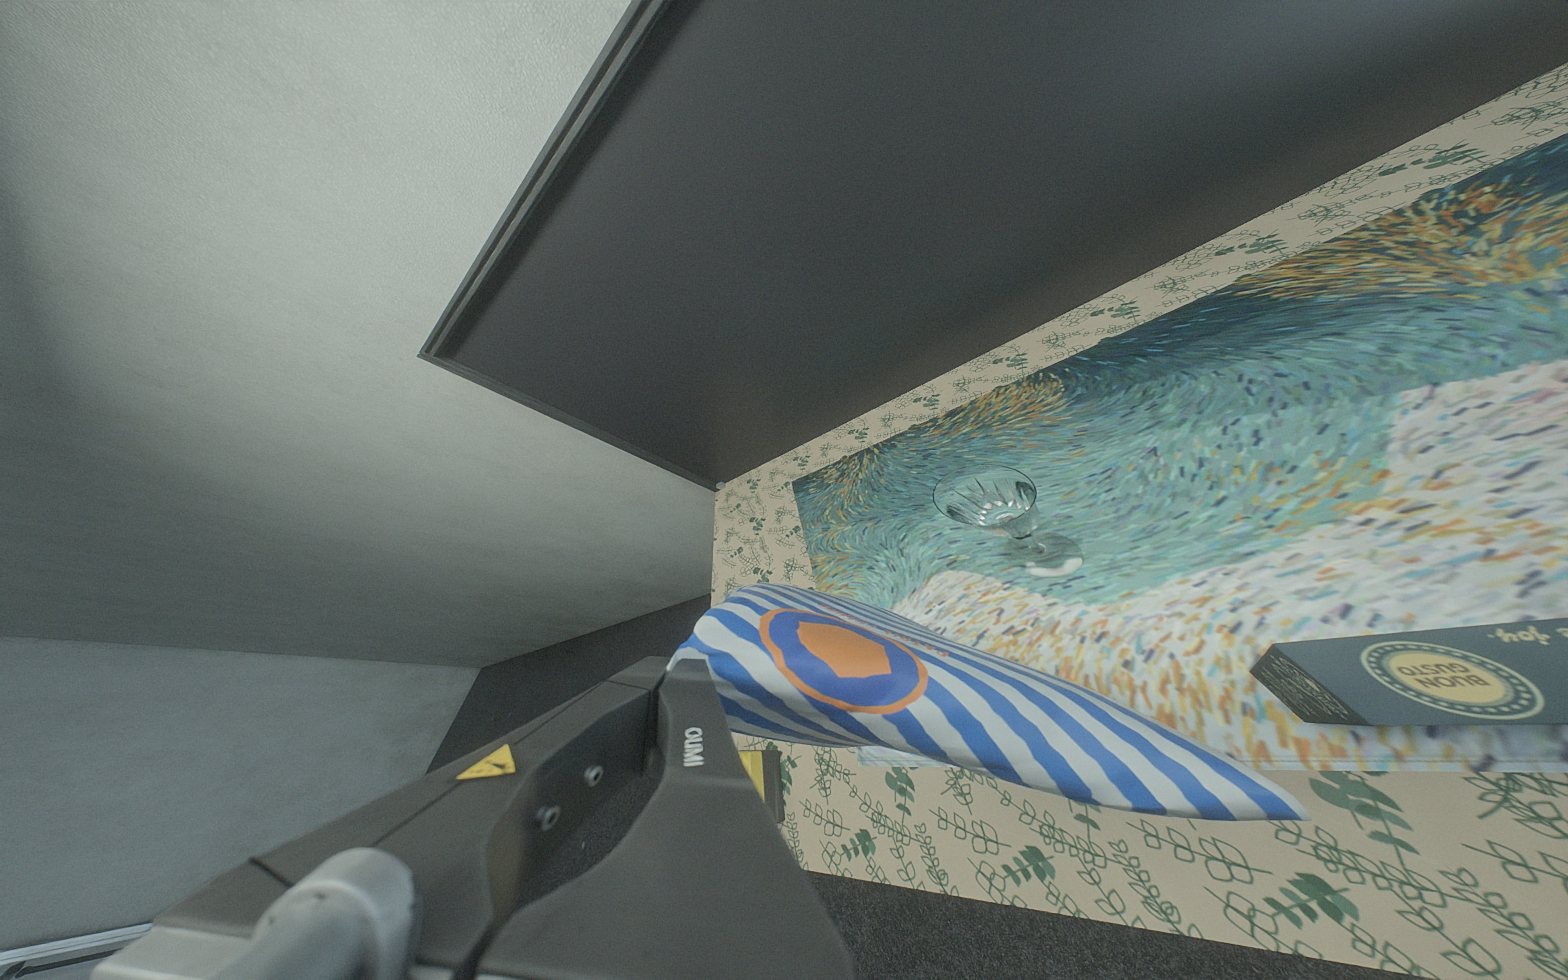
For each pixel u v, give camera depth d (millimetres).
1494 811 184
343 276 530
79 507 953
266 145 415
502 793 62
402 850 52
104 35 348
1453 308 307
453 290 552
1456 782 194
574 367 626
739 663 119
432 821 56
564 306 538
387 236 492
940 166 419
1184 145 411
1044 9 330
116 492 910
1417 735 207
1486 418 261
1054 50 350
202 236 482
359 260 514
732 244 478
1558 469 232
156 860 1663
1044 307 565
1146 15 334
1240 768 129
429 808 59
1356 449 291
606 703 89
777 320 568
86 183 434
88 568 1233
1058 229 477
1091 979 552
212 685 2054
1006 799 290
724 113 377
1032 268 516
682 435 776
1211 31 343
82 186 436
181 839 1729
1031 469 448
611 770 84
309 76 375
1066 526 385
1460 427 266
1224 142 410
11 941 1400
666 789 62
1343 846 201
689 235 468
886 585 471
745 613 144
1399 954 178
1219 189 447
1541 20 345
